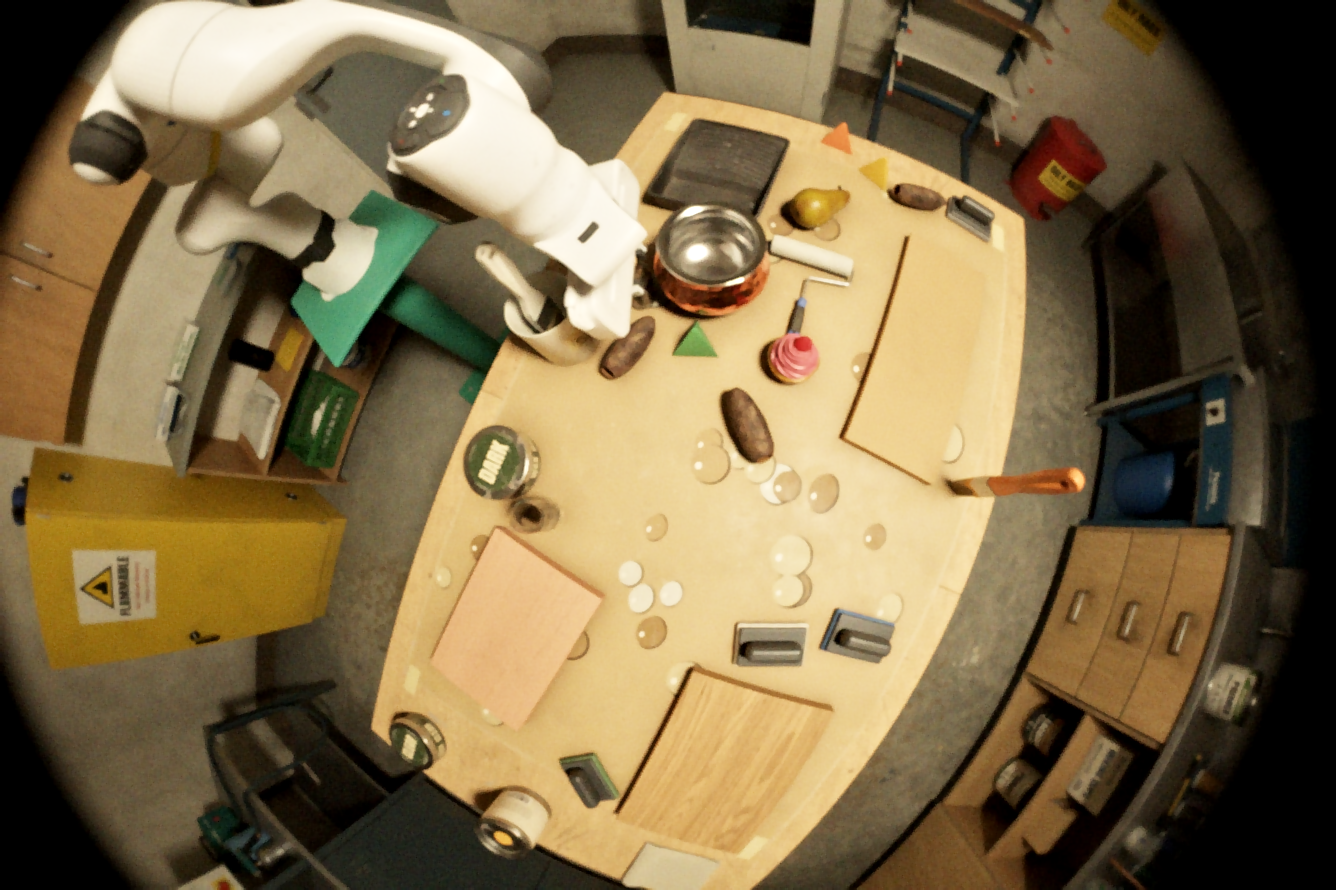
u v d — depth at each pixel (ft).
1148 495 2.368
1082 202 3.537
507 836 1.211
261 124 0.936
